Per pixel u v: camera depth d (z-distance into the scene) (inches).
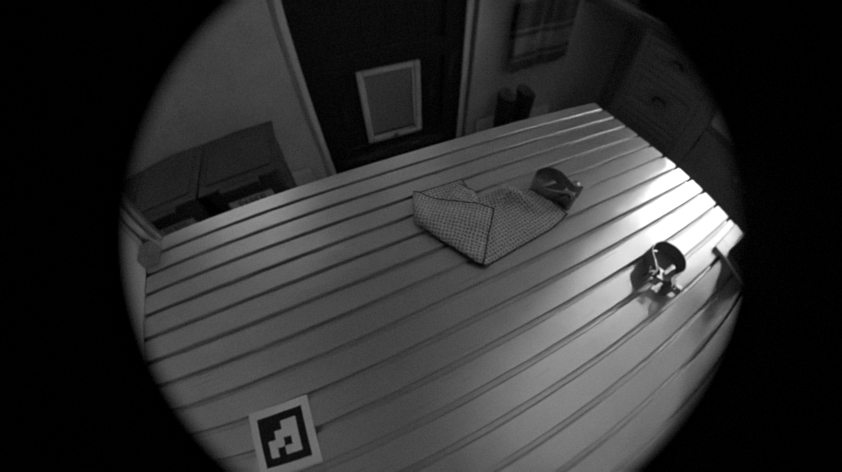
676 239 21.14
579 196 23.69
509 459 13.45
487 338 16.80
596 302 18.10
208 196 34.87
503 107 60.29
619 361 15.84
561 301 18.18
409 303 18.06
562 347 16.44
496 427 14.07
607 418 14.02
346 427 13.93
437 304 18.52
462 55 54.69
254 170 36.83
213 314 17.75
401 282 18.91
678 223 22.13
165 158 39.39
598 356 16.50
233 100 41.28
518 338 16.80
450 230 20.51
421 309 17.95
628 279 19.07
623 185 24.63
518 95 61.71
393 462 13.03
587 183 24.65
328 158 59.52
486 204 22.13
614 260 19.99
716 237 21.29
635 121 55.25
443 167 25.62
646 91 50.38
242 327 17.17
